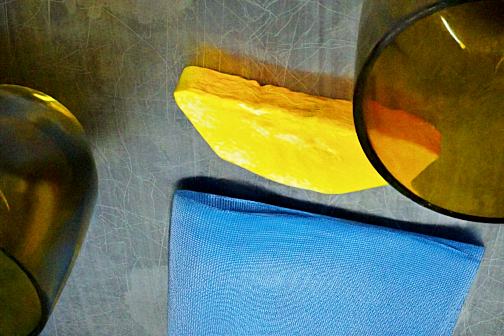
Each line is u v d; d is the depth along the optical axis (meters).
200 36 0.337
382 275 0.398
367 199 0.378
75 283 0.454
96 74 0.358
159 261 0.430
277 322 0.433
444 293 0.397
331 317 0.426
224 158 0.356
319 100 0.343
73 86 0.365
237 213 0.384
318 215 0.388
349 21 0.321
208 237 0.390
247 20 0.328
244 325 0.431
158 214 0.407
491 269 0.393
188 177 0.388
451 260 0.382
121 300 0.456
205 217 0.386
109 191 0.403
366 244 0.388
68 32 0.346
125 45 0.346
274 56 0.337
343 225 0.384
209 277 0.405
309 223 0.385
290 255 0.393
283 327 0.436
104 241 0.427
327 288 0.411
